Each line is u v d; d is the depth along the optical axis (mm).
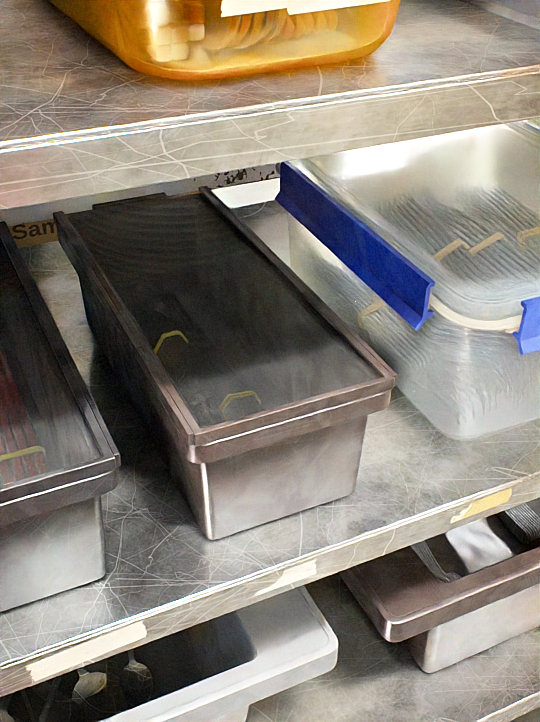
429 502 526
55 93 337
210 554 490
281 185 676
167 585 471
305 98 335
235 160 336
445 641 715
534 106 387
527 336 505
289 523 510
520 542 870
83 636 444
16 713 709
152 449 564
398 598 641
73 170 309
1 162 296
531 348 507
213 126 324
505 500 549
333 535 503
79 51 386
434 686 737
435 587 650
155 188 859
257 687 584
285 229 834
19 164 300
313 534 503
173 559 486
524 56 386
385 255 549
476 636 737
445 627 698
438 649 718
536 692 733
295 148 344
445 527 536
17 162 299
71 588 469
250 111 327
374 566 667
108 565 482
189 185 874
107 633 451
